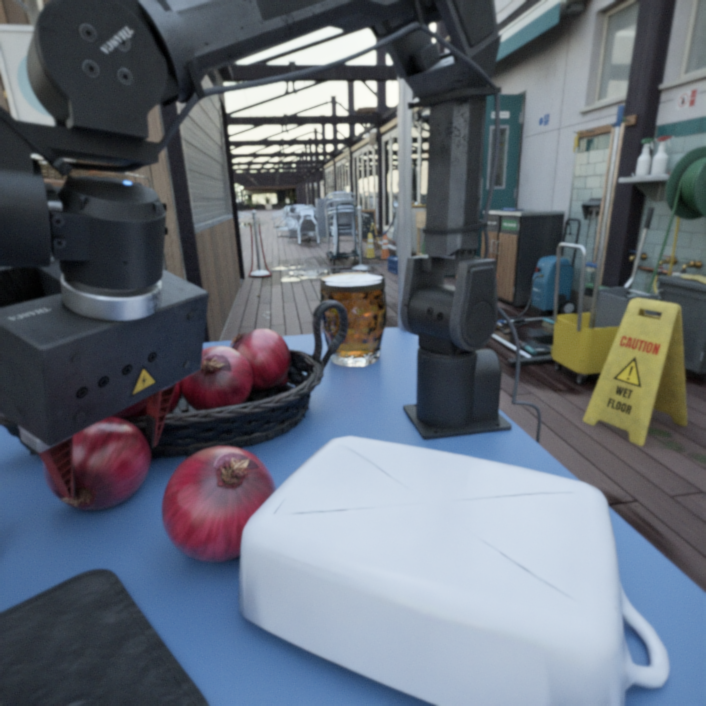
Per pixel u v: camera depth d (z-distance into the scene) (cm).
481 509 27.9
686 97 309.6
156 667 26.1
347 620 24.1
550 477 30.8
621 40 621.0
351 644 24.2
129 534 36.9
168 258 304.0
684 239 319.0
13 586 32.3
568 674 20.0
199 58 27.7
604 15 388.4
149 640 27.7
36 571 33.6
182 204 295.4
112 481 37.4
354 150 1530.5
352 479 31.3
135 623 28.8
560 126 443.9
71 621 29.2
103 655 26.9
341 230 823.3
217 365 50.0
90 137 25.4
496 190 526.4
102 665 26.3
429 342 49.5
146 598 30.9
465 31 36.8
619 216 363.4
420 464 32.8
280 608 26.0
